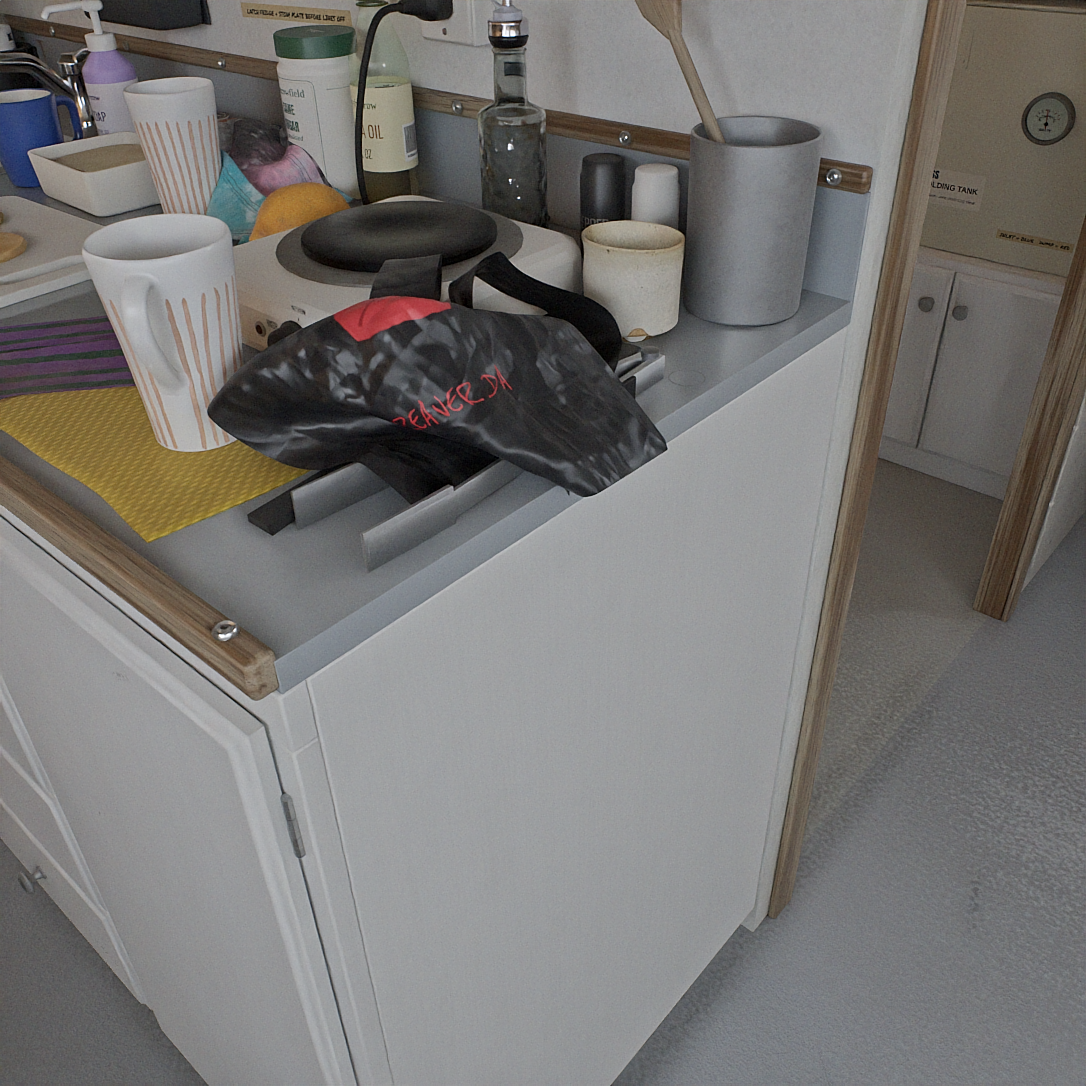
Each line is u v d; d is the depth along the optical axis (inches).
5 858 59.10
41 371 30.02
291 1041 29.31
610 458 24.67
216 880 26.63
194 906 29.92
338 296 27.97
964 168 79.44
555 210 40.34
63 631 25.65
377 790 23.41
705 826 42.02
